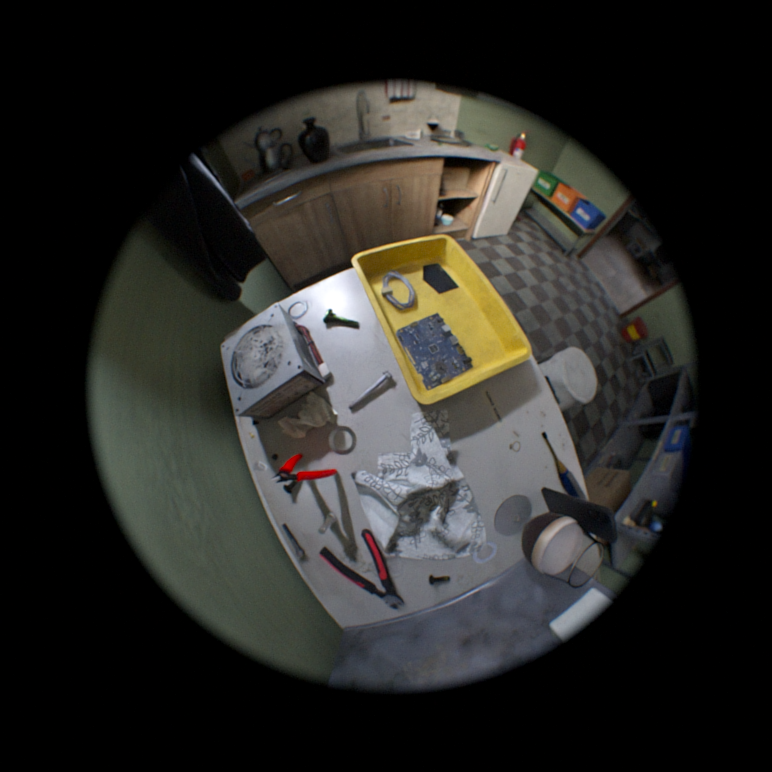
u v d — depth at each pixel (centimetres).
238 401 23.7
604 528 12.9
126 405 10.8
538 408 31.2
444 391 26.8
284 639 12.0
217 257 33.2
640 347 116.6
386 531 25.6
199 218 19.1
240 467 29.3
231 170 51.3
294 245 94.6
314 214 81.4
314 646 14.3
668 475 35.0
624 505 47.9
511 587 19.2
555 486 27.5
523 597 15.9
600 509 13.8
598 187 73.9
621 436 98.4
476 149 64.4
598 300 139.8
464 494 28.1
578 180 87.9
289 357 25.1
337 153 59.0
